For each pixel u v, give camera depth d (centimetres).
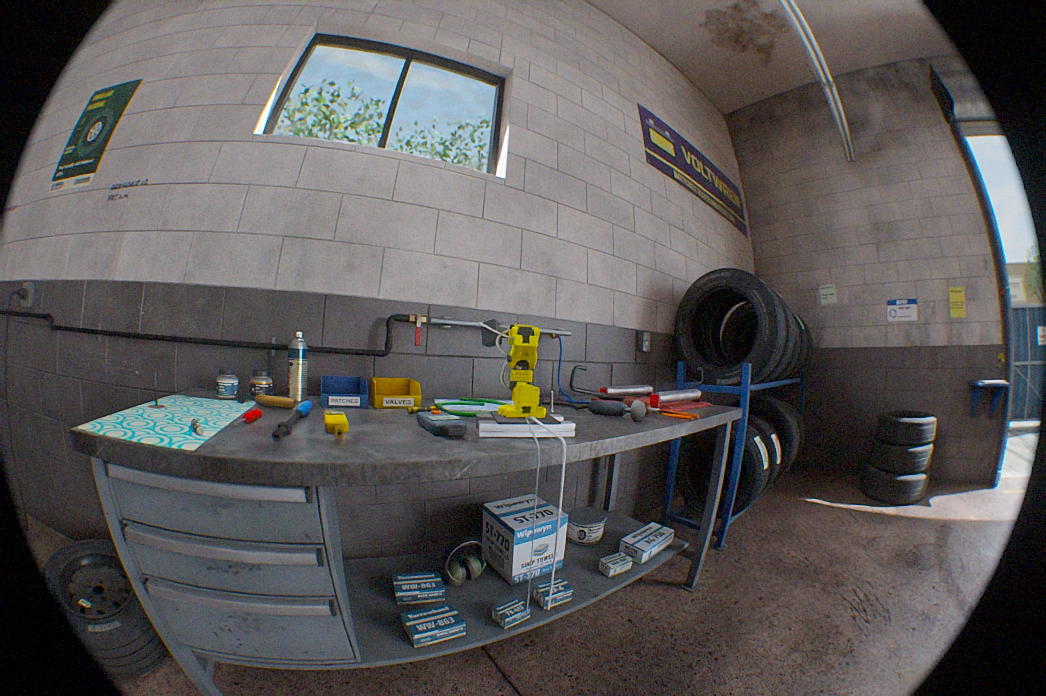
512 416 71.9
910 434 106.9
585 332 165.0
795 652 46.9
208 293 80.9
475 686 61.4
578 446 64.5
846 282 205.6
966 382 78.7
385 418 77.3
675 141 224.6
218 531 32.4
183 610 23.2
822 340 230.7
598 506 169.7
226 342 80.4
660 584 114.2
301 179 97.6
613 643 80.8
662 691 53.1
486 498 135.4
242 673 35.6
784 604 75.1
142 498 24.5
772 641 57.9
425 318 116.8
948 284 98.7
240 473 33.8
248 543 35.1
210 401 61.6
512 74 146.6
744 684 44.0
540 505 116.9
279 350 96.0
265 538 36.9
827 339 225.7
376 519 110.8
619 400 98.4
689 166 232.6
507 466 56.3
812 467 223.4
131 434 25.6
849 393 199.9
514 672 68.8
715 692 45.7
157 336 64.9
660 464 199.0
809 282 243.4
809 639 49.1
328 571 41.8
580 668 69.8
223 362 84.4
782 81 210.5
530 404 71.9
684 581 113.0
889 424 129.1
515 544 96.8
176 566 25.6
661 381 197.6
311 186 99.9
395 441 57.8
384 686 54.7
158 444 27.4
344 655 39.8
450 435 63.5
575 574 102.9
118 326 57.3
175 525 27.7
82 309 44.1
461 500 129.5
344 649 40.1
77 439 15.2
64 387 35.5
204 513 31.5
